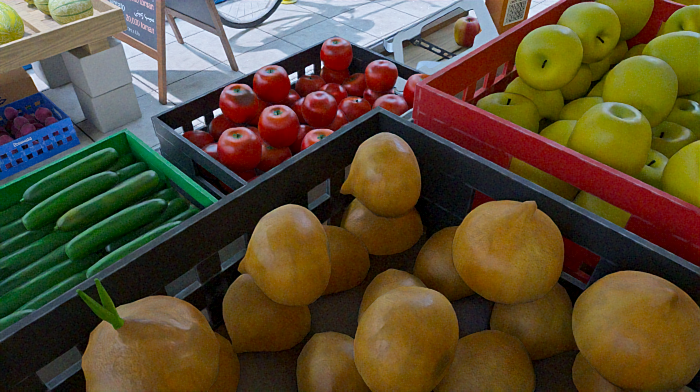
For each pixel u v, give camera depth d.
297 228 0.283
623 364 0.252
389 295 0.254
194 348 0.244
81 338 0.285
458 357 0.299
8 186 0.635
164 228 0.578
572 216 0.329
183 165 0.757
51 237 0.598
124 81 2.136
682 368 0.244
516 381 0.291
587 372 0.308
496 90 0.569
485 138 0.418
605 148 0.379
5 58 1.711
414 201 0.350
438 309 0.248
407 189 0.339
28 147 1.972
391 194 0.338
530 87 0.534
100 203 0.605
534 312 0.320
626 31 0.591
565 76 0.488
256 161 0.698
